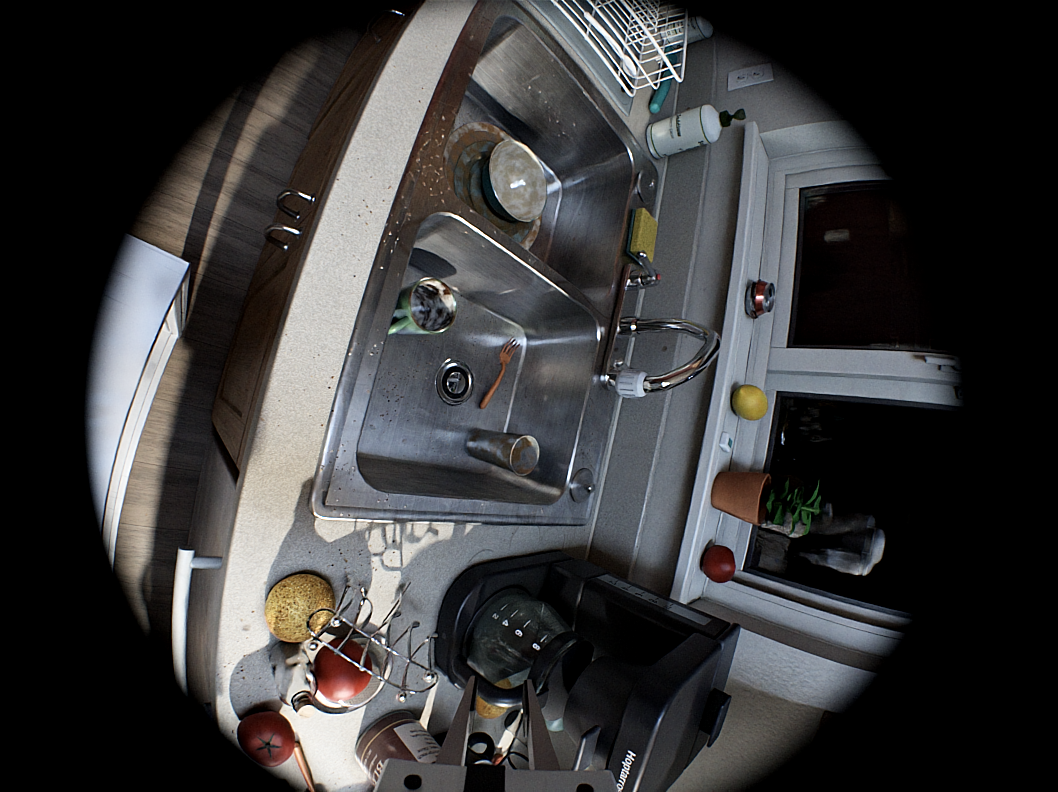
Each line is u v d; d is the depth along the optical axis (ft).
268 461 1.167
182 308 1.768
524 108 2.210
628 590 1.798
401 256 1.402
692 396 2.336
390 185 1.341
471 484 2.097
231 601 1.108
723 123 2.228
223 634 1.090
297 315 1.183
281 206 1.946
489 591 1.726
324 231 1.206
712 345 1.739
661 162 2.706
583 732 1.203
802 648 1.677
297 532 1.249
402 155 1.355
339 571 1.366
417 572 1.608
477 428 2.505
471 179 2.218
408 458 2.175
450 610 1.643
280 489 1.200
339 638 1.381
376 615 1.487
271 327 1.739
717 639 1.406
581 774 0.402
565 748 2.269
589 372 2.342
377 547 1.467
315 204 1.744
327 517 1.307
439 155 1.453
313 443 1.263
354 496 1.376
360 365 1.342
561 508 2.256
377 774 1.313
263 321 1.995
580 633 1.811
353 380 1.328
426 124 1.388
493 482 2.369
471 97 2.169
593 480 2.434
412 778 0.368
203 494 2.569
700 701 1.276
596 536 2.498
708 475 2.082
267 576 1.187
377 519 1.443
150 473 2.960
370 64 1.996
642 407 2.477
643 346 2.569
